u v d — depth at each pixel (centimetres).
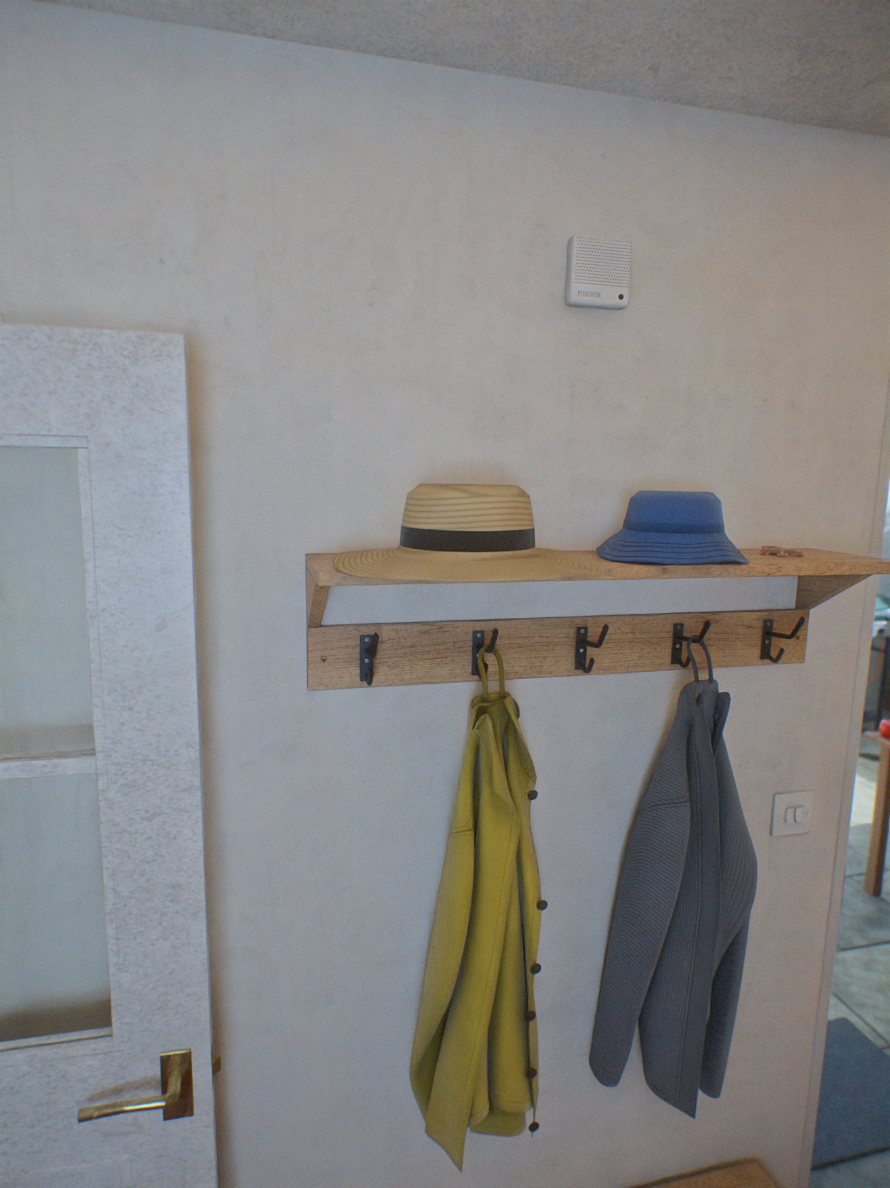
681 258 119.4
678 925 124.1
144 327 101.4
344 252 106.4
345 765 119.0
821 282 126.5
